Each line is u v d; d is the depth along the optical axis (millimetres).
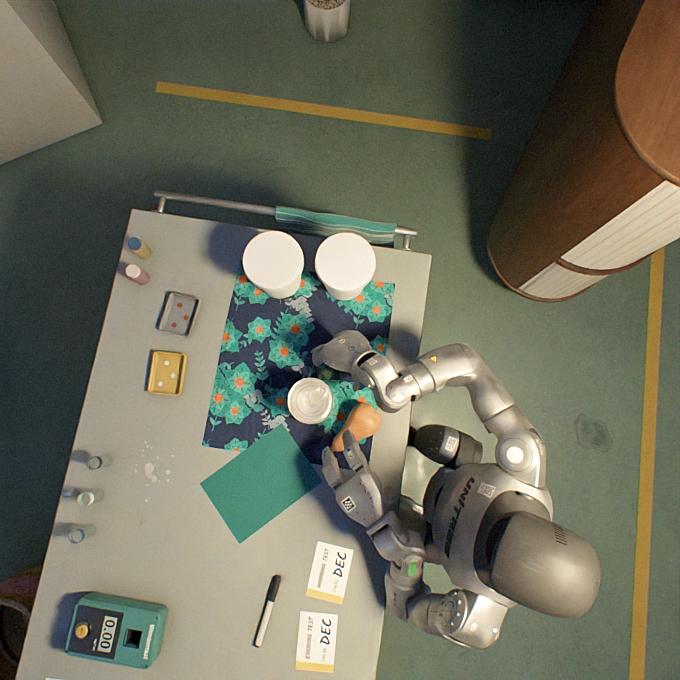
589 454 1915
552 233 1372
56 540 1037
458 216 2089
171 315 1117
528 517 654
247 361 1100
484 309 2018
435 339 1997
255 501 1048
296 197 2108
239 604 1013
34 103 1926
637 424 1934
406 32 2246
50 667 995
